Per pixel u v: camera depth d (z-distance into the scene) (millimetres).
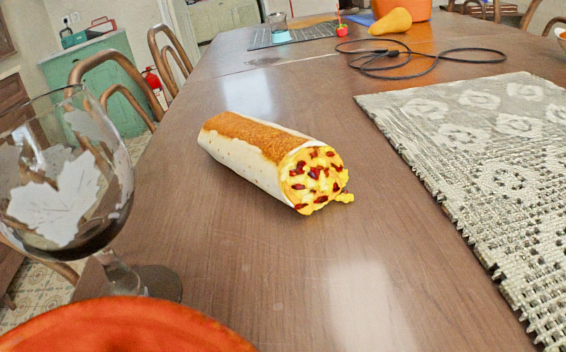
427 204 239
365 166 298
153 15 2469
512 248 177
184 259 235
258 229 251
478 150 278
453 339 147
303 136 279
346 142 342
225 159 306
